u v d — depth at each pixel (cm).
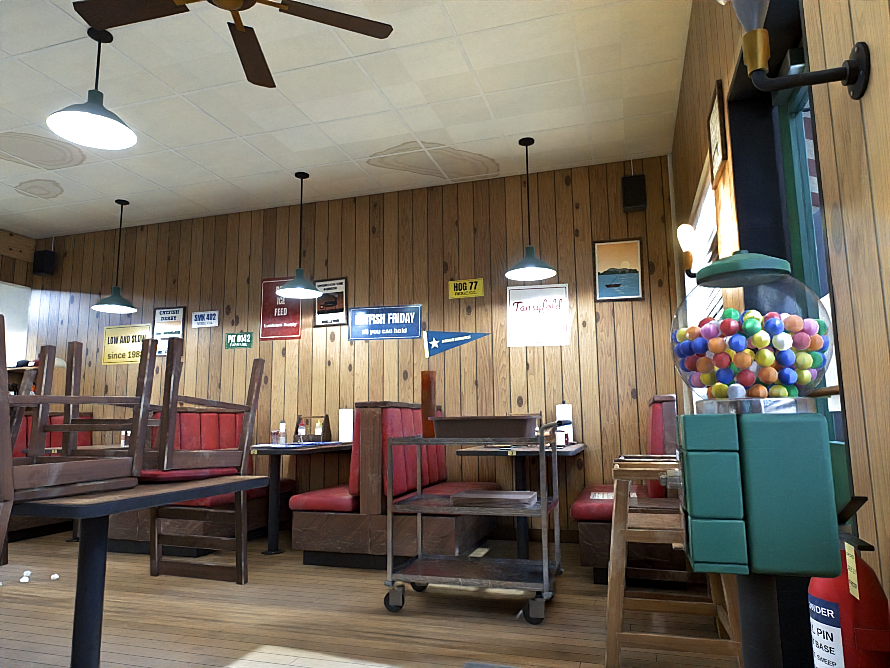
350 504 389.4
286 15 305.1
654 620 278.5
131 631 272.3
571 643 251.1
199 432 482.1
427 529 370.8
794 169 195.9
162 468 183.8
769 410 76.8
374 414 391.4
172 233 608.6
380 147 453.2
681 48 336.3
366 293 534.1
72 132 317.5
